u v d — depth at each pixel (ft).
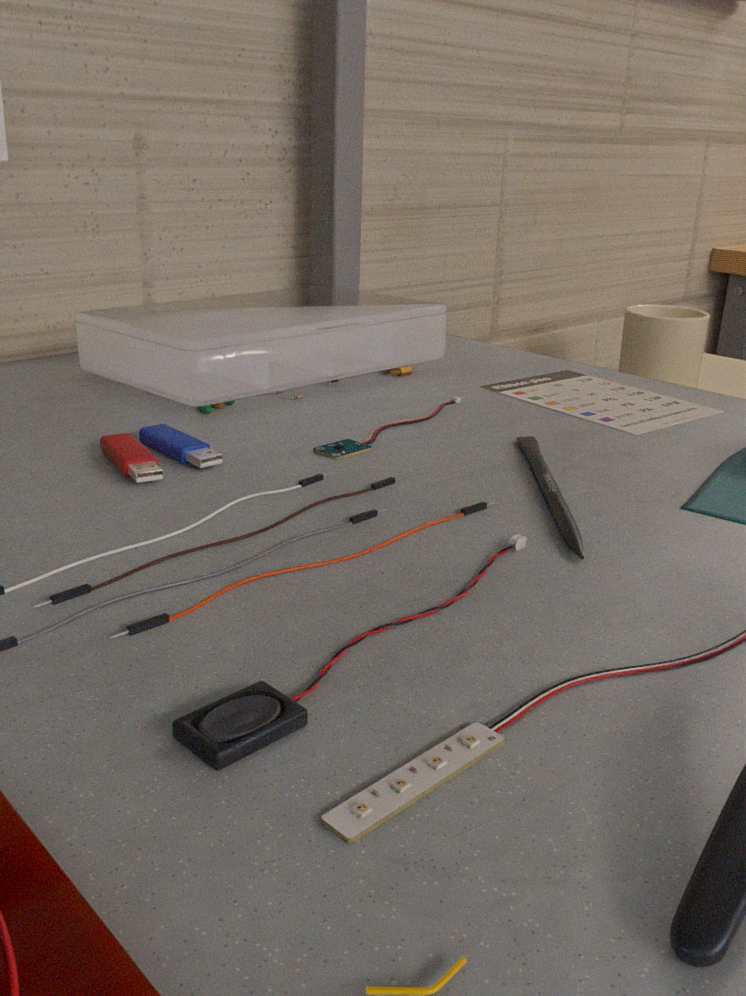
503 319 3.231
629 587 1.101
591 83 3.212
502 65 2.878
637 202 3.620
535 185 3.151
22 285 2.015
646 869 0.674
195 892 0.640
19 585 1.049
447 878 0.660
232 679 0.889
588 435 1.663
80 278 2.104
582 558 1.153
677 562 1.171
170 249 2.244
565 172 3.247
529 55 2.951
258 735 0.781
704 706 0.873
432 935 0.612
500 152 2.982
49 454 1.473
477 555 1.171
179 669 0.902
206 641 0.953
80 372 1.964
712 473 1.486
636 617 1.032
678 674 0.924
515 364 2.167
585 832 0.708
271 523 1.244
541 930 0.619
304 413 1.734
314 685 0.877
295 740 0.803
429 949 0.602
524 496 1.369
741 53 3.859
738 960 0.602
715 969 0.594
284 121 2.386
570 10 3.030
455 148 2.833
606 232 3.527
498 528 1.254
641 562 1.167
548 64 3.027
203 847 0.680
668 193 3.762
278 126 2.367
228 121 2.269
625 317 3.010
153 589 1.050
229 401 1.763
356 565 1.132
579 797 0.746
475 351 2.284
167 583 1.071
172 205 2.215
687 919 0.606
